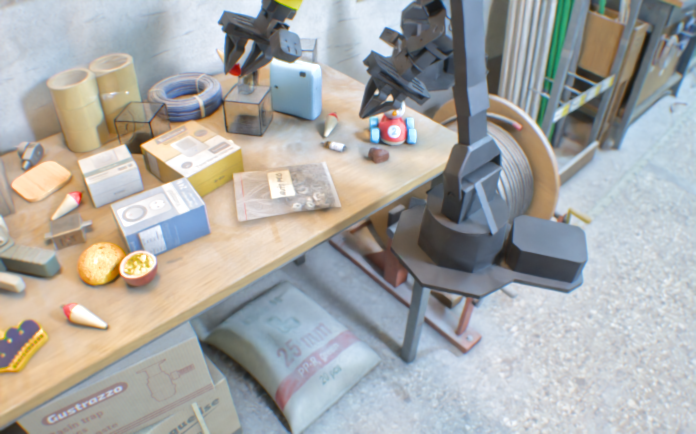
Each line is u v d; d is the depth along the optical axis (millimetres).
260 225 794
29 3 832
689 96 3141
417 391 1418
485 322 1622
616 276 1799
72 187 848
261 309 1471
